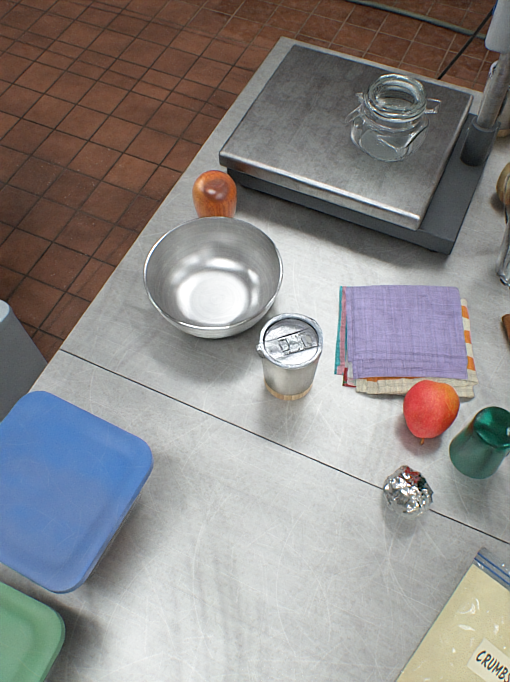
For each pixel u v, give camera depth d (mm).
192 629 774
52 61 2731
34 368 1852
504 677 712
